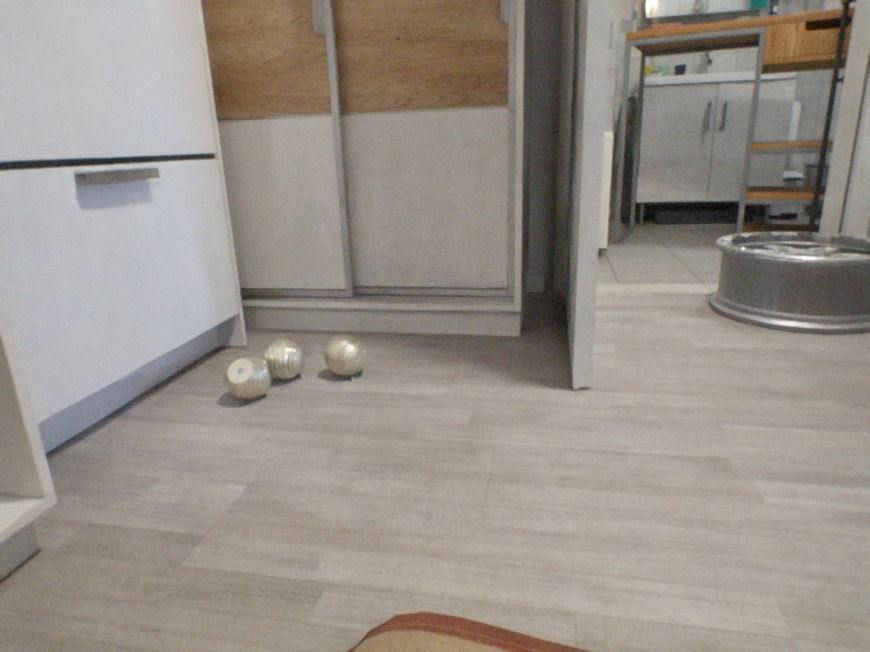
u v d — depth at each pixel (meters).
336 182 1.596
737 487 0.904
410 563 0.766
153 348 1.253
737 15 3.702
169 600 0.718
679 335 1.599
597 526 0.825
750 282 1.661
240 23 1.519
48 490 0.787
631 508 0.862
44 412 0.984
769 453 0.996
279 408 1.239
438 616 0.673
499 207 1.568
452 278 1.652
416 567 0.758
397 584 0.730
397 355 1.526
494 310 1.603
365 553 0.788
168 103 1.281
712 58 3.646
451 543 0.801
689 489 0.903
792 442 1.029
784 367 1.356
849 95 1.832
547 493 0.906
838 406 1.156
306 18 1.484
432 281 1.666
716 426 1.095
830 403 1.170
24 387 0.747
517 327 1.636
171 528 0.855
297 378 1.398
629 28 3.830
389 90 1.533
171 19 1.284
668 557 0.759
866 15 1.744
